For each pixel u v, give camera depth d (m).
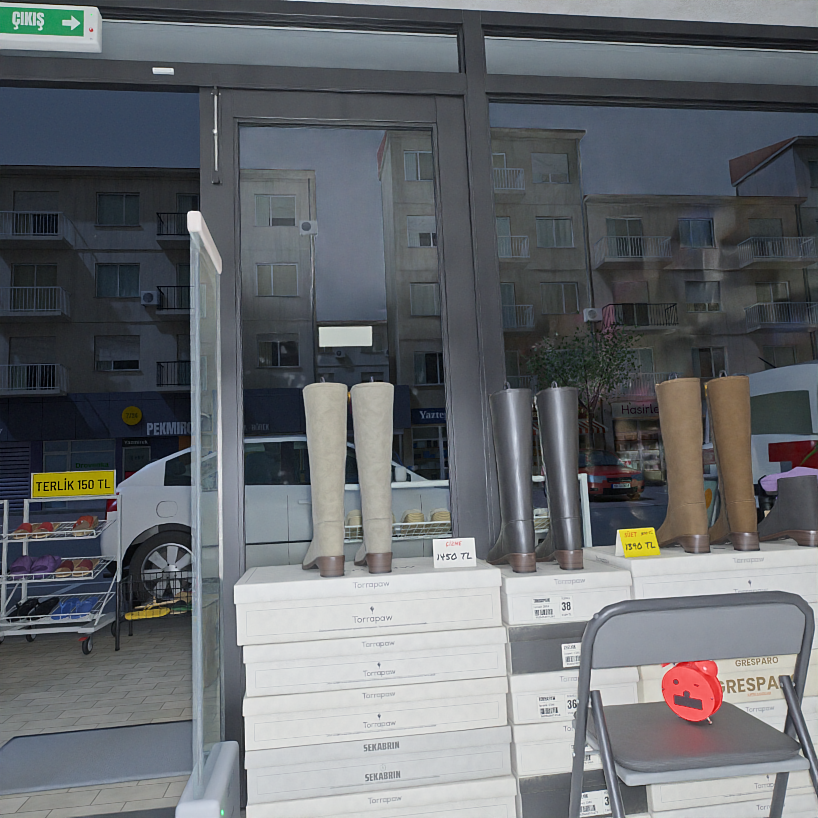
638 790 1.466
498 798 1.422
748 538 1.594
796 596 1.210
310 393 1.511
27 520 4.051
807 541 1.633
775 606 1.213
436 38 2.588
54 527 3.905
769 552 1.575
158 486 4.897
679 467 1.633
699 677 1.297
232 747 1.611
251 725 1.379
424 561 1.680
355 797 1.383
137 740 2.301
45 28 1.901
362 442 1.527
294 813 1.365
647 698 1.498
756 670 1.540
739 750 1.182
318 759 1.387
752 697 1.530
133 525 4.777
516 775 1.447
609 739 1.196
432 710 1.430
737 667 1.530
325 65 2.420
